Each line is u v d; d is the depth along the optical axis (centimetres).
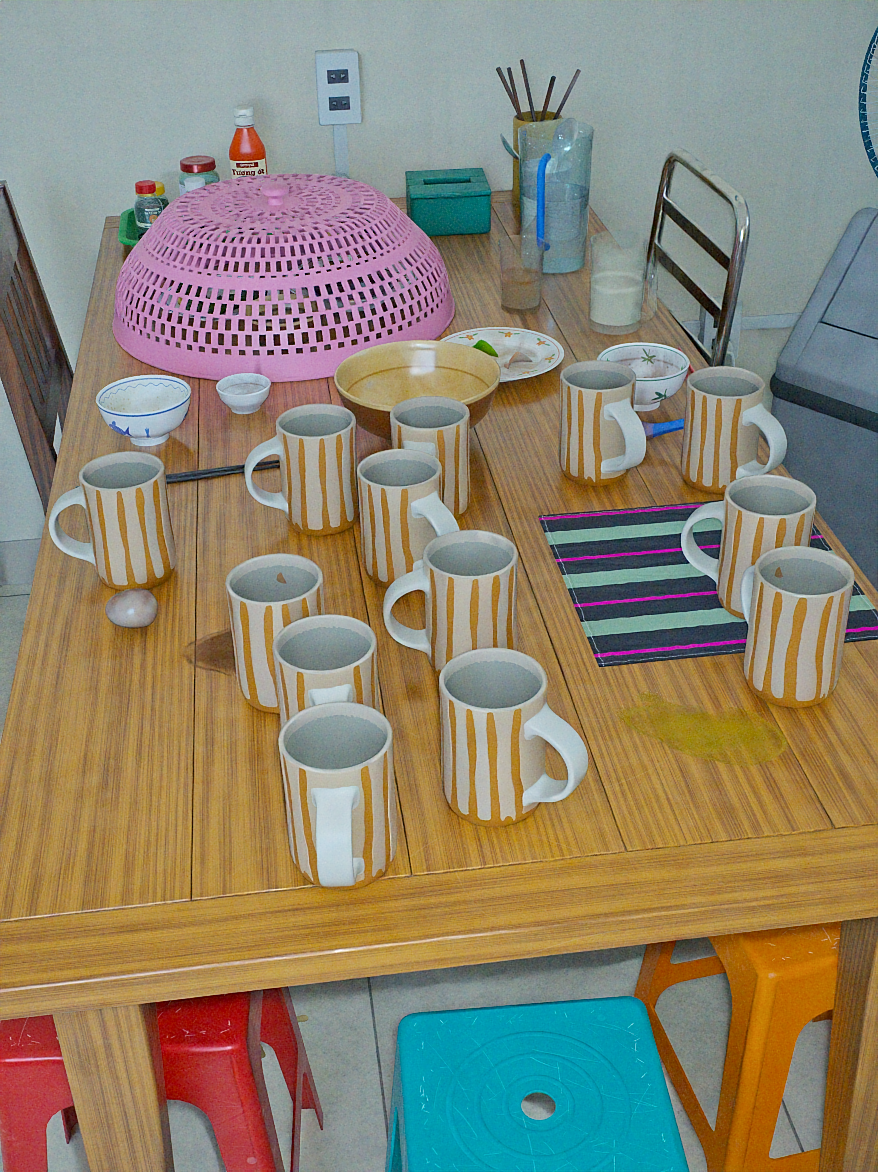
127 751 124.4
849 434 210.9
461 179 242.4
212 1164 175.0
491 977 199.2
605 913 106.6
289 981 105.0
